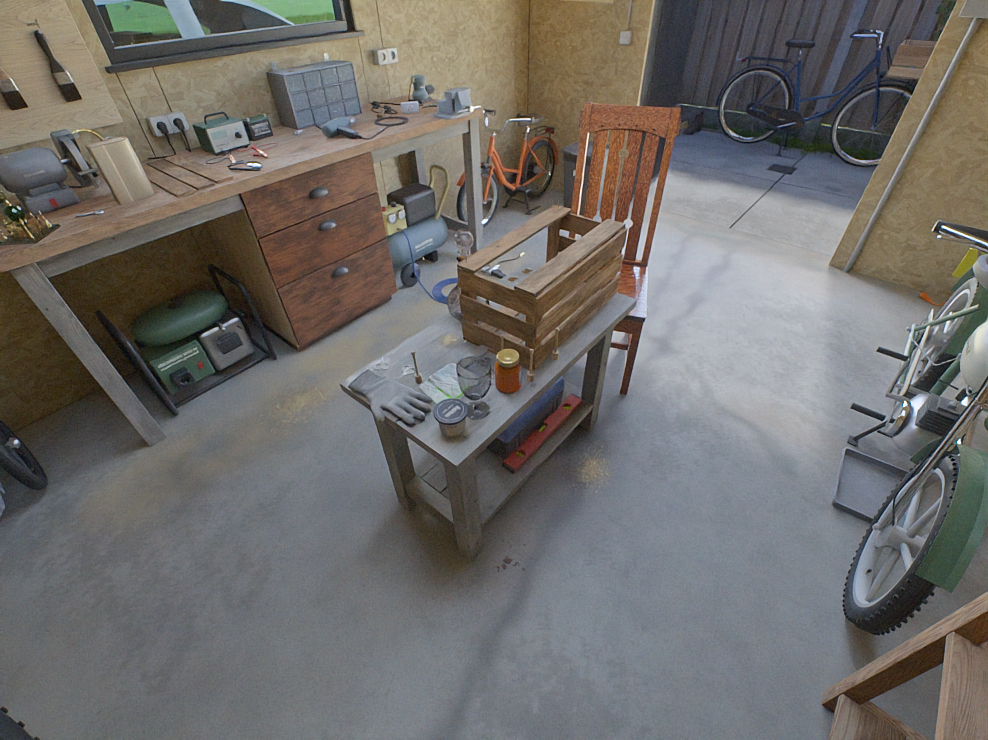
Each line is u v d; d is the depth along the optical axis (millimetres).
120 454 1911
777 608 1401
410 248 2664
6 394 1943
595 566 1516
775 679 1261
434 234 2866
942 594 1413
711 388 2126
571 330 1395
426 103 2640
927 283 2660
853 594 1346
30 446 1952
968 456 1115
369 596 1459
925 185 2442
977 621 803
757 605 1410
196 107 2044
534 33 3380
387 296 2633
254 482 1793
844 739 1063
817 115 4310
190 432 1995
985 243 1054
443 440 1131
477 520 1422
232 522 1665
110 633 1386
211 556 1568
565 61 3345
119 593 1477
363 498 1730
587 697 1244
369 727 1204
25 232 1382
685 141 4987
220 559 1560
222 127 1957
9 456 1569
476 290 1267
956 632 842
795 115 4386
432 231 2852
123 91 1831
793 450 1849
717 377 2180
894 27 3917
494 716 1217
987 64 2076
